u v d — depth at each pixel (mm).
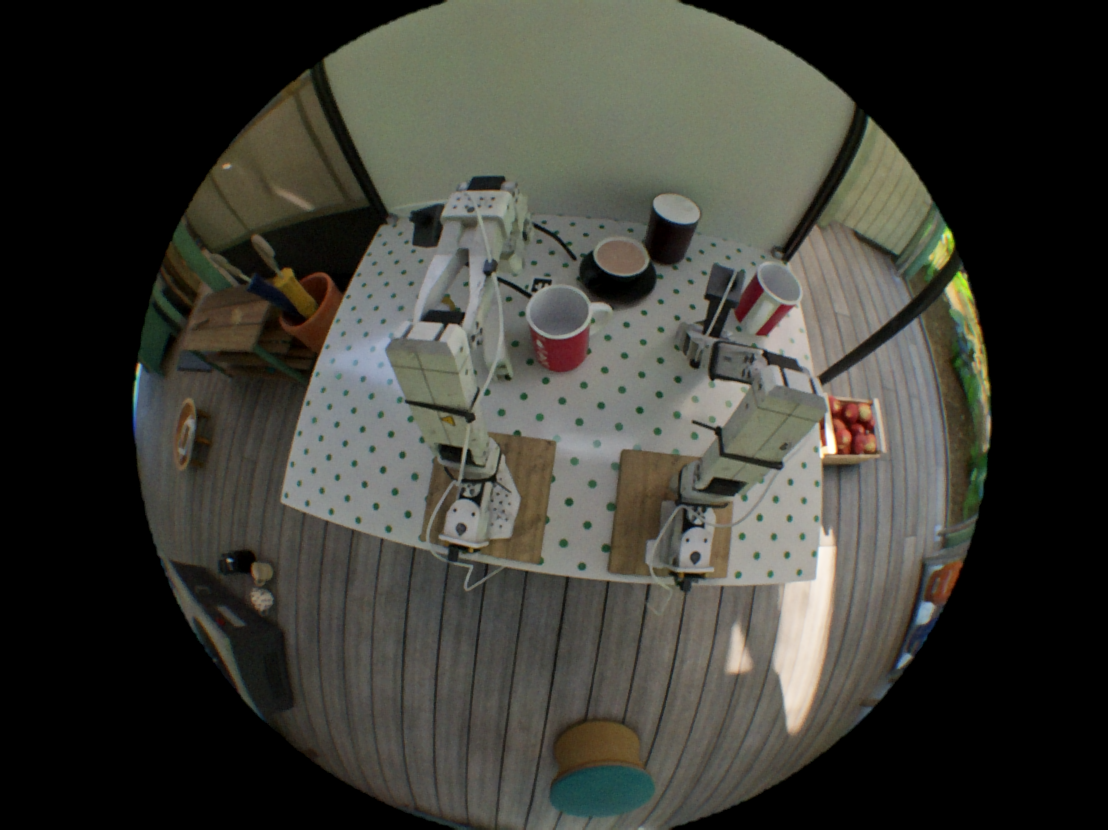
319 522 1201
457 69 299
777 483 430
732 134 355
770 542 406
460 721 951
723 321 375
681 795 752
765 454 235
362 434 467
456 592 1125
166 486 1221
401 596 1117
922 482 1151
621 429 461
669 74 286
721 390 474
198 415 1267
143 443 1332
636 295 510
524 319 516
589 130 406
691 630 1058
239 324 995
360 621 1077
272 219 1010
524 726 949
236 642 667
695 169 438
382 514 431
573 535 421
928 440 1219
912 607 925
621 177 486
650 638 1058
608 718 956
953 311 1551
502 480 411
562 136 422
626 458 431
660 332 505
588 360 493
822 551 1112
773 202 452
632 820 686
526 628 1083
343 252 1296
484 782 831
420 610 1101
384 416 475
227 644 577
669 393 475
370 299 543
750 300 459
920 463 1184
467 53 271
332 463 454
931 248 1138
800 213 451
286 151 678
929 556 953
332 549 1167
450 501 419
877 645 905
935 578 832
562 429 463
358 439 465
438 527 409
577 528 423
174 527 1132
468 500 347
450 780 822
